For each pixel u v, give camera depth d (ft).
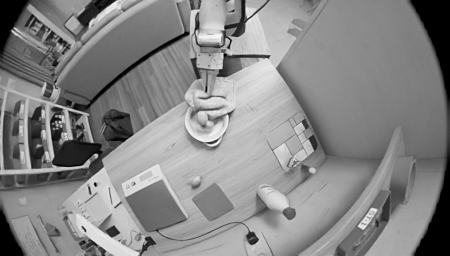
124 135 4.045
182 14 3.781
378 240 0.279
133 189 1.720
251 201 1.789
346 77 1.022
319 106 1.694
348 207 0.822
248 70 1.984
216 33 1.184
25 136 1.143
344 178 1.213
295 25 5.208
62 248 1.171
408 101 0.360
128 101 4.841
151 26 3.562
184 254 1.559
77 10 3.997
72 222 1.938
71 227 1.968
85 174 4.253
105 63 3.609
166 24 3.845
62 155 1.905
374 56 0.568
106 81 4.356
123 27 2.904
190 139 1.884
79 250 1.778
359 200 0.408
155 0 2.709
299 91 1.961
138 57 4.499
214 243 1.597
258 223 1.589
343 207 0.876
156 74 4.939
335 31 0.820
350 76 0.964
